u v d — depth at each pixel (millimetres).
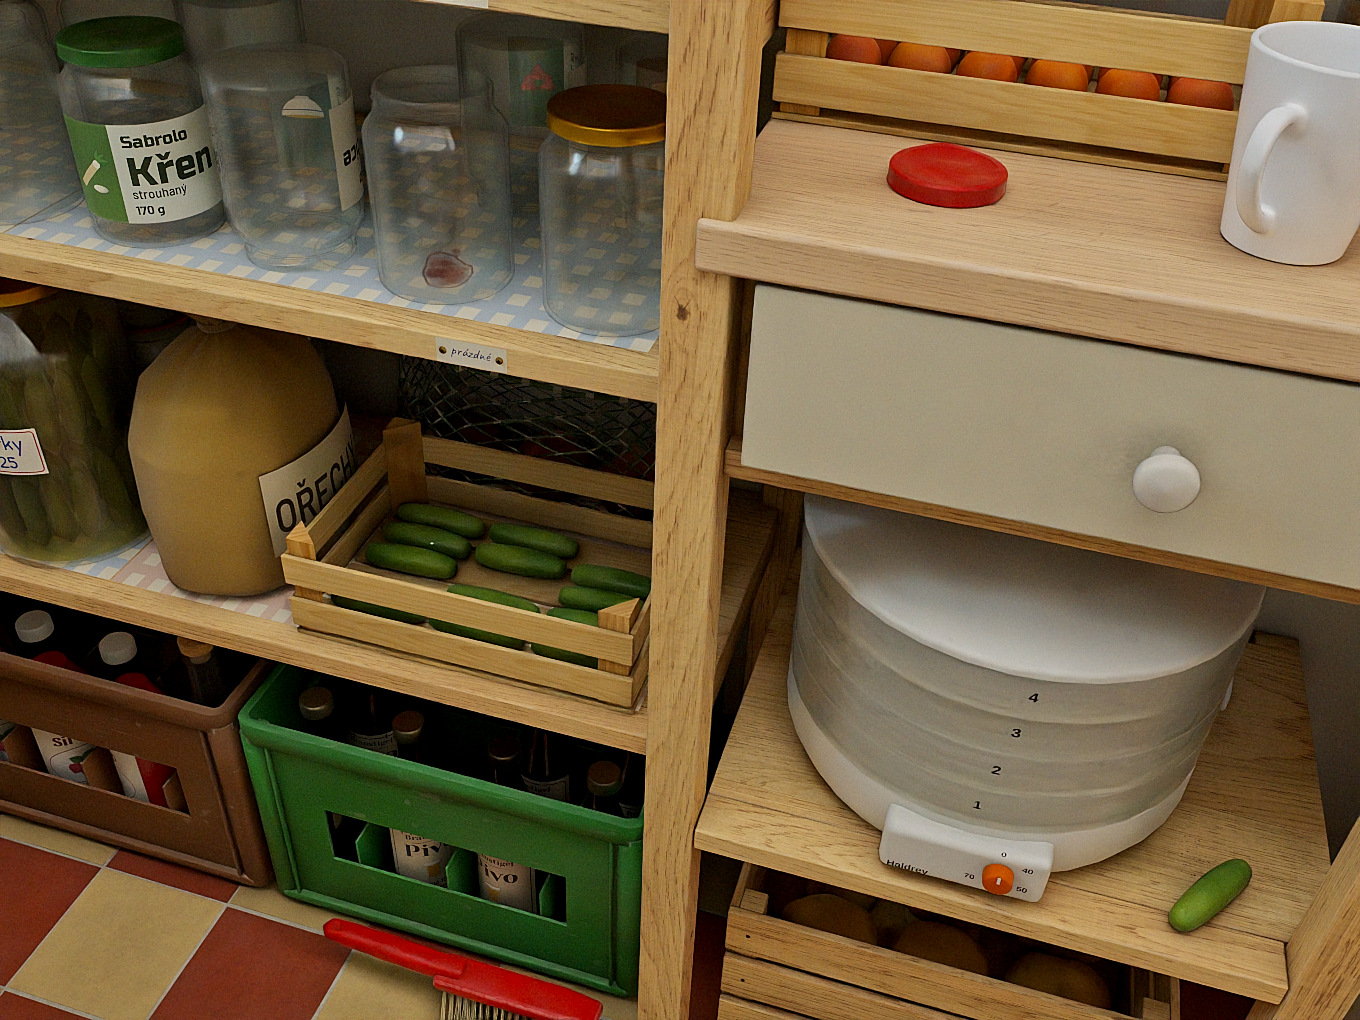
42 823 1367
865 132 776
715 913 1324
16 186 974
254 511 1029
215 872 1319
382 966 1259
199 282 861
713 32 608
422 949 1197
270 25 1113
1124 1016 1027
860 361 685
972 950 1134
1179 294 615
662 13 655
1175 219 687
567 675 992
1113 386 651
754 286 721
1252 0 834
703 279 687
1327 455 639
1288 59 591
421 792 1143
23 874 1329
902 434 704
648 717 904
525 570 1113
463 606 981
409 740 1160
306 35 1109
